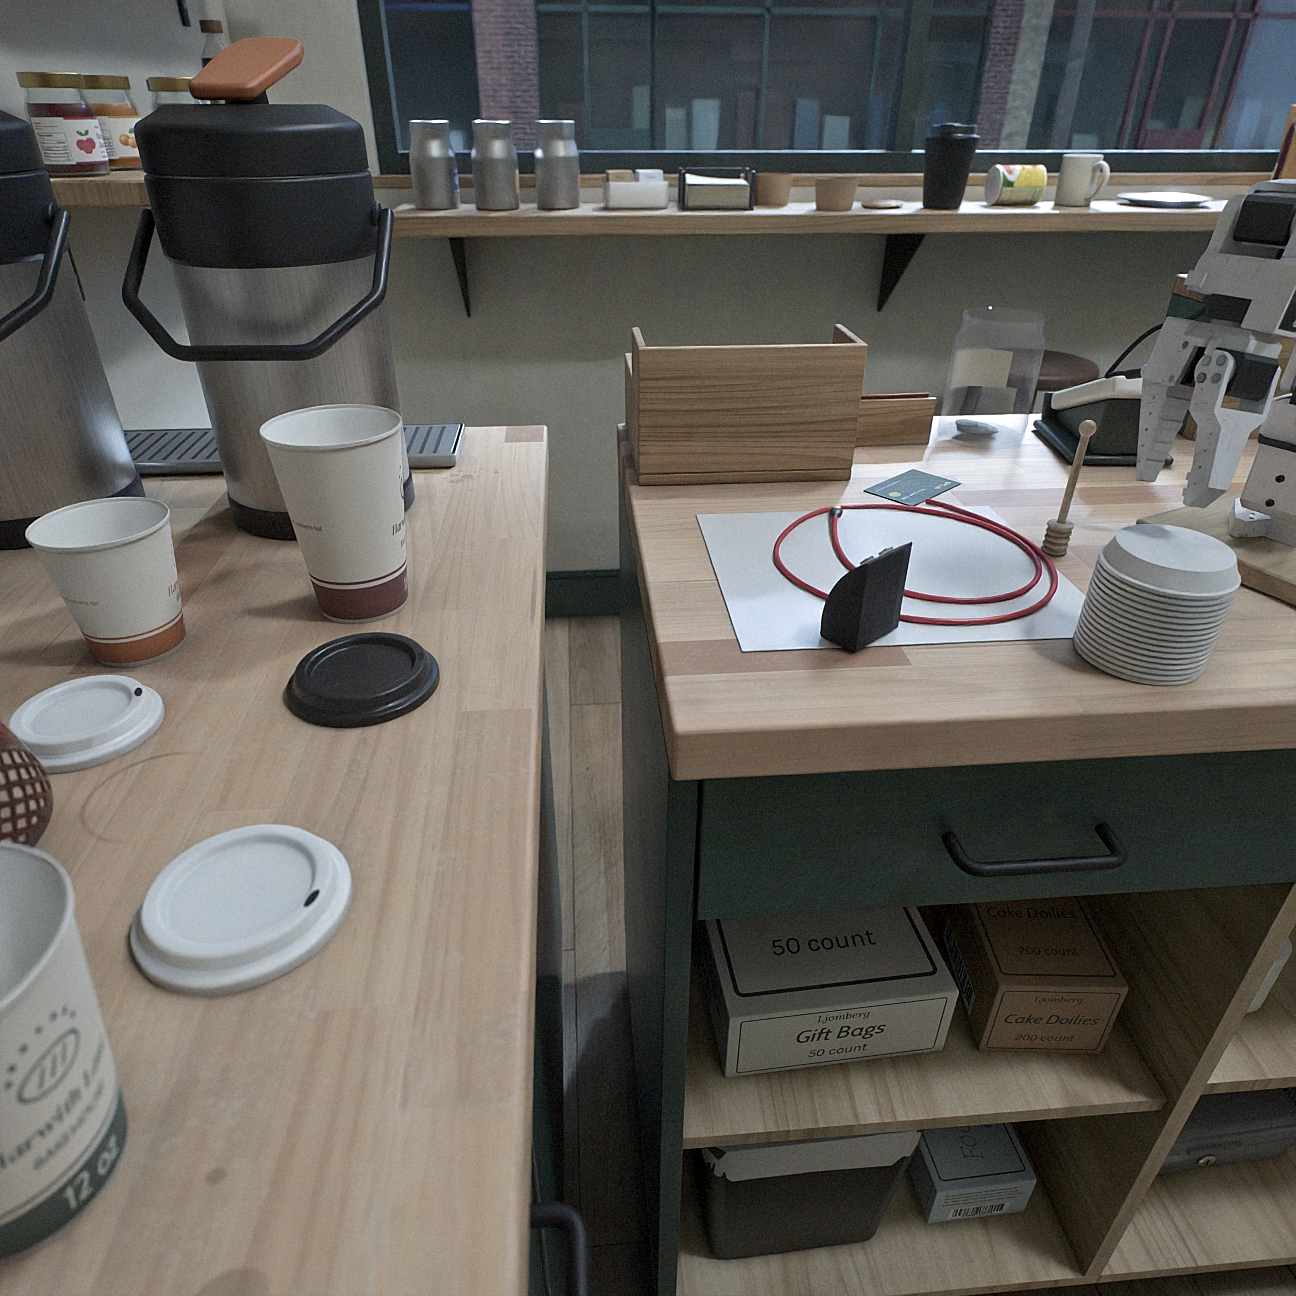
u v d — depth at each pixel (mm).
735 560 722
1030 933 879
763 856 609
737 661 593
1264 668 588
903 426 959
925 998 832
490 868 432
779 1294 983
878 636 613
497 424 2231
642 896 908
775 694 560
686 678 575
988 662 593
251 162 609
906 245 1958
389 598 635
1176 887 662
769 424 842
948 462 924
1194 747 569
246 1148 316
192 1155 314
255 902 399
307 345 637
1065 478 886
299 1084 337
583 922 1580
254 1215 297
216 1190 304
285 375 684
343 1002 367
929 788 589
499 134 1748
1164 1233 1037
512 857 438
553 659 2327
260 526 752
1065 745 559
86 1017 279
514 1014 363
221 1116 326
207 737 521
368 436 635
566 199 1828
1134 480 882
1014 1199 1038
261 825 434
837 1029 838
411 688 545
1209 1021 777
